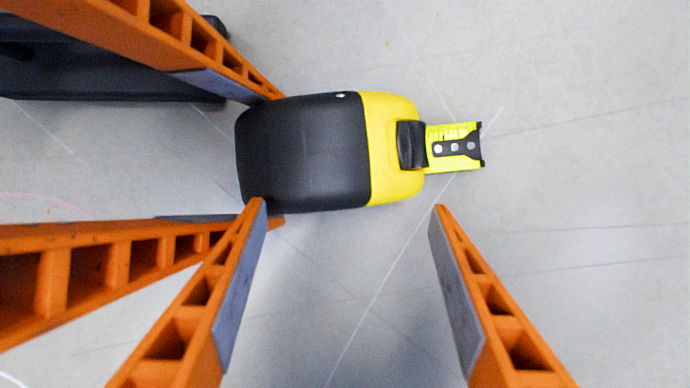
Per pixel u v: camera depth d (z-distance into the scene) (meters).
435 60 0.232
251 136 0.150
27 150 0.233
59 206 0.235
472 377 0.095
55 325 0.079
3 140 0.232
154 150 0.233
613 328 0.241
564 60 0.233
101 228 0.092
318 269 0.238
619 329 0.242
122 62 0.209
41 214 0.235
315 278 0.238
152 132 0.233
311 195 0.142
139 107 0.232
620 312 0.241
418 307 0.240
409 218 0.237
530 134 0.235
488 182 0.236
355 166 0.141
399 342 0.241
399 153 0.150
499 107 0.234
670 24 0.232
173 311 0.089
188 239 0.124
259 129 0.147
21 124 0.232
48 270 0.078
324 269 0.238
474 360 0.093
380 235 0.237
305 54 0.231
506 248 0.238
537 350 0.085
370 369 0.241
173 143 0.233
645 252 0.239
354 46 0.231
